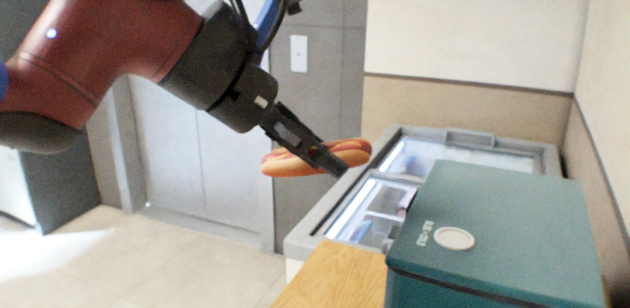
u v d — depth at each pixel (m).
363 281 0.773
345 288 0.755
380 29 1.736
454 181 0.616
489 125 1.695
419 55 1.710
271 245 2.377
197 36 0.414
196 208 2.714
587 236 0.483
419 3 1.642
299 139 0.451
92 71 0.365
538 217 0.524
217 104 0.453
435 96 1.741
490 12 1.552
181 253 2.391
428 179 0.621
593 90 1.168
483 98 1.669
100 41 0.365
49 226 2.539
